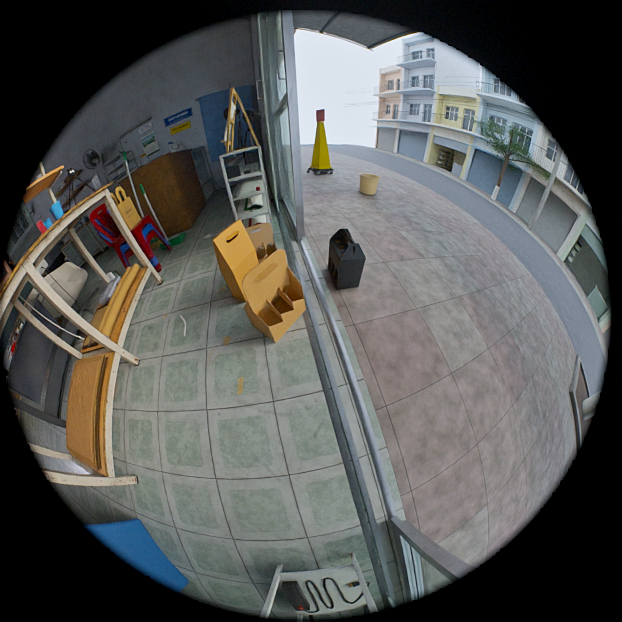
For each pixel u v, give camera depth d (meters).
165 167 0.964
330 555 0.246
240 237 0.744
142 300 1.008
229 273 0.774
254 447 0.539
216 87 0.945
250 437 0.561
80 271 0.859
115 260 1.542
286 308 0.894
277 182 1.601
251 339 0.807
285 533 0.323
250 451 0.529
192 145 1.665
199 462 0.481
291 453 0.527
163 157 0.875
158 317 0.906
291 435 0.568
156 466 0.429
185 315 0.904
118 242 0.834
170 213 1.361
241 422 0.594
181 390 0.658
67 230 0.366
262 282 0.629
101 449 0.271
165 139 1.358
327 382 0.677
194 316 0.897
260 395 0.659
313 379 0.693
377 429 0.559
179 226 1.520
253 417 0.608
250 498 0.413
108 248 1.977
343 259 0.789
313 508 0.393
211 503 0.378
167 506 0.317
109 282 0.819
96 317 0.672
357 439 0.545
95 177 1.051
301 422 0.596
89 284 1.337
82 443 0.224
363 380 0.678
